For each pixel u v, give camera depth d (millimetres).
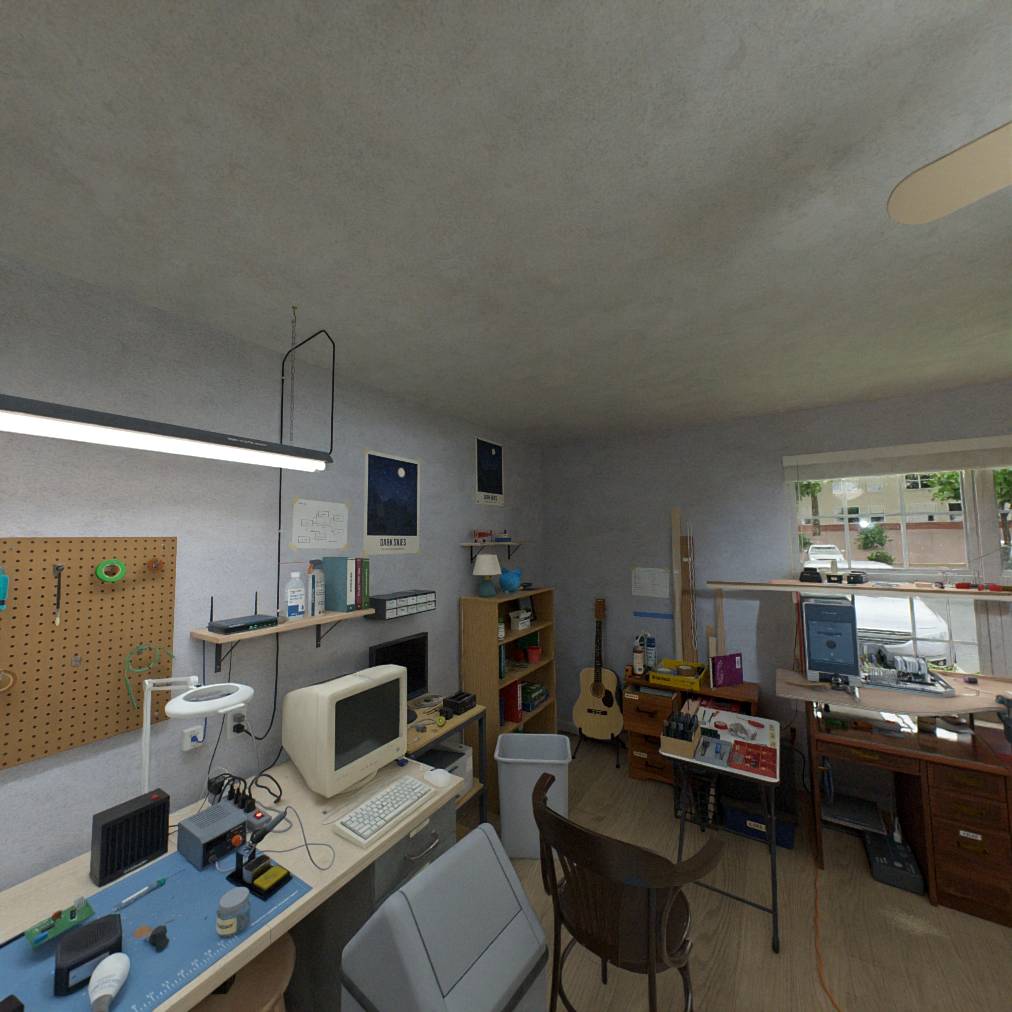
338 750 1448
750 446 2978
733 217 1100
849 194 1031
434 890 979
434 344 1794
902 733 2063
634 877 1137
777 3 658
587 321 1621
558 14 667
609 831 2368
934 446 2462
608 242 1187
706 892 1955
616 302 1493
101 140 864
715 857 1182
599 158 923
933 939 1713
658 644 3240
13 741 1144
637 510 3377
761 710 2864
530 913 1065
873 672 2292
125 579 1356
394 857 1326
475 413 2796
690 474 3180
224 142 872
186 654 1503
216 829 1204
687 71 752
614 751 3246
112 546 1334
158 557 1431
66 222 1082
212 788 1458
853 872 2056
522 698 2976
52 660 1213
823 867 2072
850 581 2467
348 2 648
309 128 845
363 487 2184
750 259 1270
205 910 1035
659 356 1949
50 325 1260
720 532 3052
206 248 1186
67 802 1239
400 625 2347
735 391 2443
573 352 1893
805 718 2734
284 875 1114
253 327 1628
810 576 2548
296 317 1560
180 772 1471
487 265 1279
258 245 1177
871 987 1536
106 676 1307
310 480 1938
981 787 1803
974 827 1810
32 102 787
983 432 2372
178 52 711
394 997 884
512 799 2188
